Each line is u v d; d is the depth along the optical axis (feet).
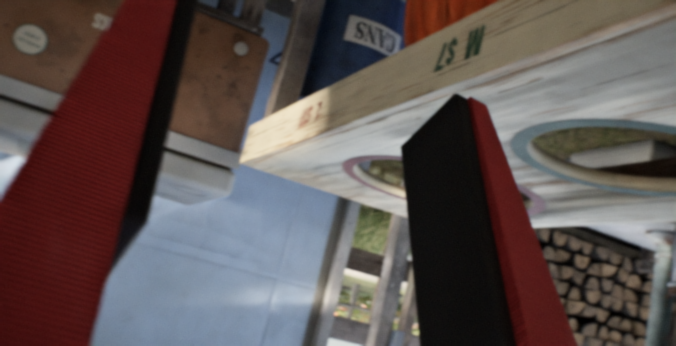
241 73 5.270
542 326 0.198
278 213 6.902
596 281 14.348
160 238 6.371
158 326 6.282
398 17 6.107
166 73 0.178
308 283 6.965
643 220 3.691
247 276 6.695
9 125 4.520
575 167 3.230
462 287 0.213
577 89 2.251
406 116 2.921
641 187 3.172
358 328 13.561
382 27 5.973
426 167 0.258
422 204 0.251
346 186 4.640
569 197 3.585
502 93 2.431
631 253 14.949
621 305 14.681
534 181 3.443
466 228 0.223
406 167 0.271
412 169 0.266
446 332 0.212
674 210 3.366
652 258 14.015
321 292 7.013
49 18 4.705
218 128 5.146
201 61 5.142
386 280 12.630
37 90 4.616
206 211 6.585
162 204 6.411
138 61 0.171
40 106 4.619
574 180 3.259
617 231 10.047
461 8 3.868
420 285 0.233
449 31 2.613
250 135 4.699
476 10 3.833
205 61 5.156
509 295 0.204
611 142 9.340
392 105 2.856
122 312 6.159
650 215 3.560
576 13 1.965
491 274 0.206
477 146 0.246
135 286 6.230
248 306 6.669
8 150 5.416
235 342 6.577
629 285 14.798
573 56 2.031
